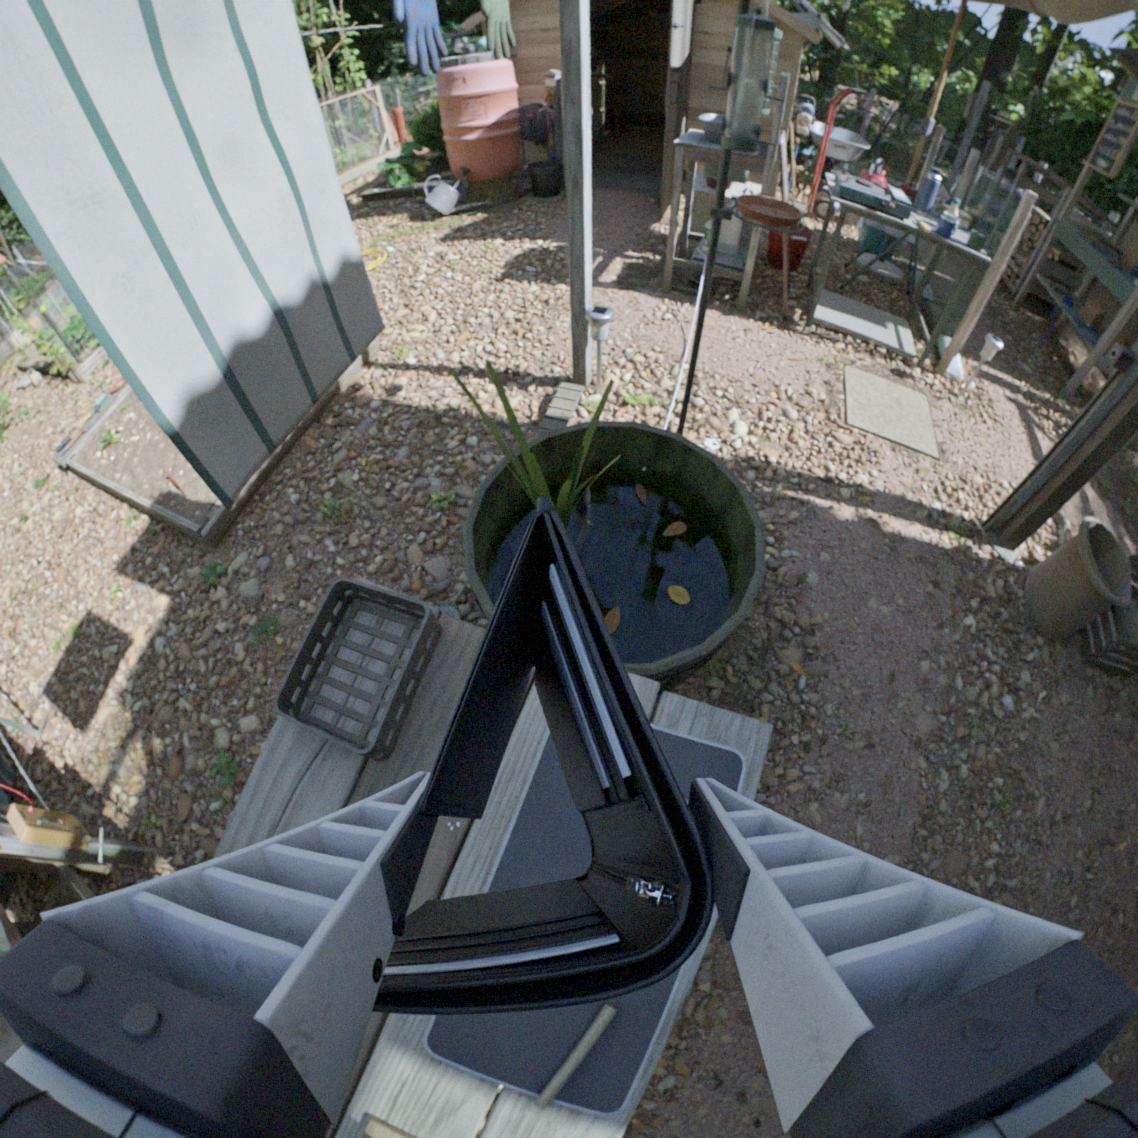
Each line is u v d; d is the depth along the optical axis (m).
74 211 0.213
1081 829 0.888
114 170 0.221
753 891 0.065
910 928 0.054
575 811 0.431
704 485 1.203
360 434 1.778
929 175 1.344
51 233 0.203
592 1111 0.274
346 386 1.942
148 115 0.223
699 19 1.888
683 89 2.229
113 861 0.872
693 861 0.089
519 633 0.147
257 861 0.063
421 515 1.563
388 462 1.683
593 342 2.004
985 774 1.055
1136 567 1.071
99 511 1.693
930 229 1.367
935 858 0.954
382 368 2.011
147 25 0.165
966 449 1.680
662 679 0.934
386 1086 0.285
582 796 0.162
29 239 4.641
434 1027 0.321
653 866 0.102
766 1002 0.051
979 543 1.445
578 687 0.124
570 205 1.200
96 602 1.444
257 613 1.411
